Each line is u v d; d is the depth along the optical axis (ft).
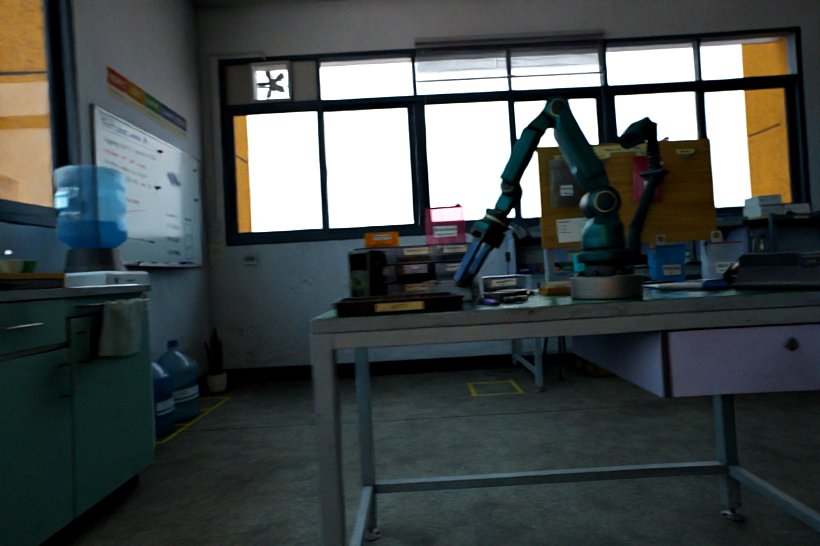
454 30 12.408
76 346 4.896
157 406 8.019
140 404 5.954
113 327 5.317
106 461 5.267
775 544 4.204
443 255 4.256
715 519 4.623
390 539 4.576
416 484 4.622
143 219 9.272
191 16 12.038
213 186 12.259
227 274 12.254
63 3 7.562
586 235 3.150
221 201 12.297
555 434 7.166
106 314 5.233
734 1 12.436
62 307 4.741
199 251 11.669
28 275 4.364
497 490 5.463
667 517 4.694
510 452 6.571
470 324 2.745
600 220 3.102
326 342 2.740
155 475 6.456
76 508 4.796
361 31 12.403
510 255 11.544
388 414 8.702
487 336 2.746
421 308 2.822
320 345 2.740
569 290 3.813
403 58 12.958
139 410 5.926
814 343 2.767
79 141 7.643
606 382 10.085
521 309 2.746
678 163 4.697
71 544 4.859
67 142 7.512
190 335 11.045
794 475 5.464
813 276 2.859
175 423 8.839
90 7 8.144
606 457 6.207
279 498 5.567
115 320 5.340
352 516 5.056
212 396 10.807
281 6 12.415
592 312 2.746
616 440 6.777
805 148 12.357
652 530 4.484
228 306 12.236
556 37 12.271
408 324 2.743
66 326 4.822
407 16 12.414
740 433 6.793
